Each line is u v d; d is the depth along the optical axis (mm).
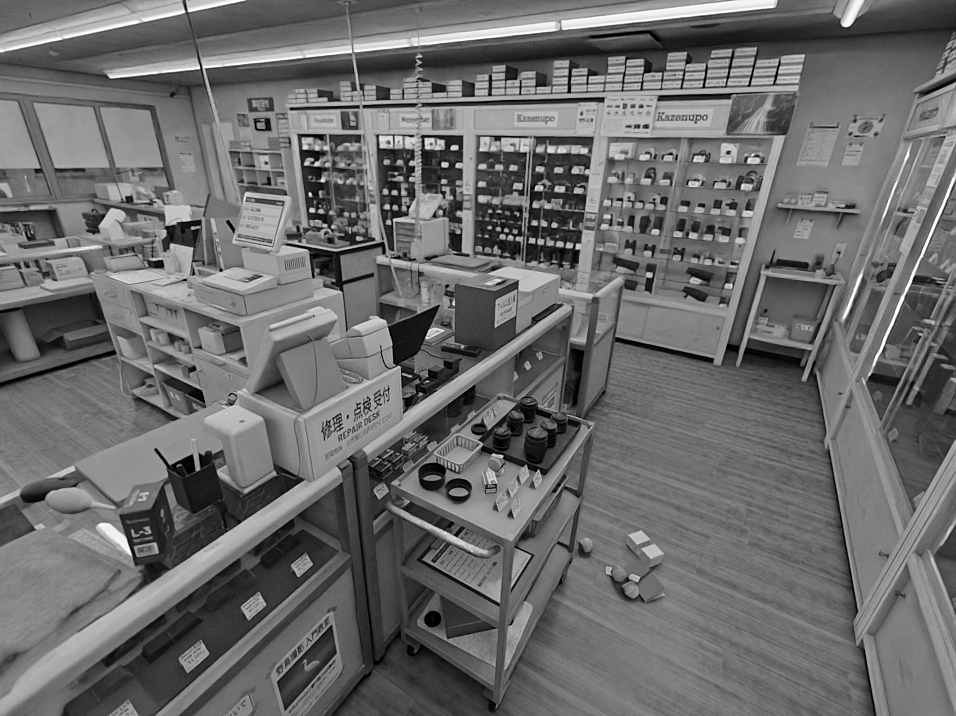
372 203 5507
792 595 1936
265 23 3399
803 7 2697
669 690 1578
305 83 5993
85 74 6169
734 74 3310
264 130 6630
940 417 1839
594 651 1695
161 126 7060
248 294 2203
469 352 1858
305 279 2469
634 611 1848
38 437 2817
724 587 1963
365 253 3997
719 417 3253
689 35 3387
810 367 3754
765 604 1893
